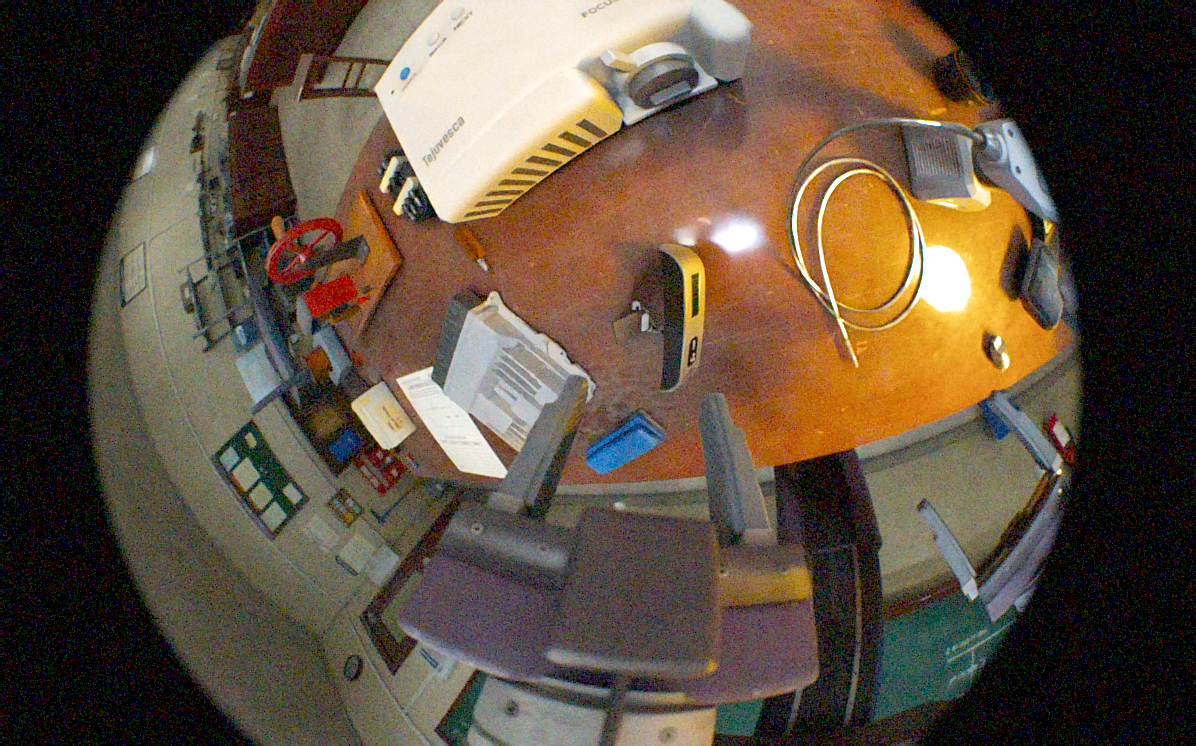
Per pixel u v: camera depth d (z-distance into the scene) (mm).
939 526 77
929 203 94
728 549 67
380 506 2741
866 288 177
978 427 504
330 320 420
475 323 332
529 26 91
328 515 2154
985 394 111
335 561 1994
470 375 390
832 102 101
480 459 607
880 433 230
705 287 251
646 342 308
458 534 70
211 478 1014
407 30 602
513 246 304
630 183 224
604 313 308
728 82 135
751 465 107
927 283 133
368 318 483
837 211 158
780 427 292
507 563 64
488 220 296
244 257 1594
